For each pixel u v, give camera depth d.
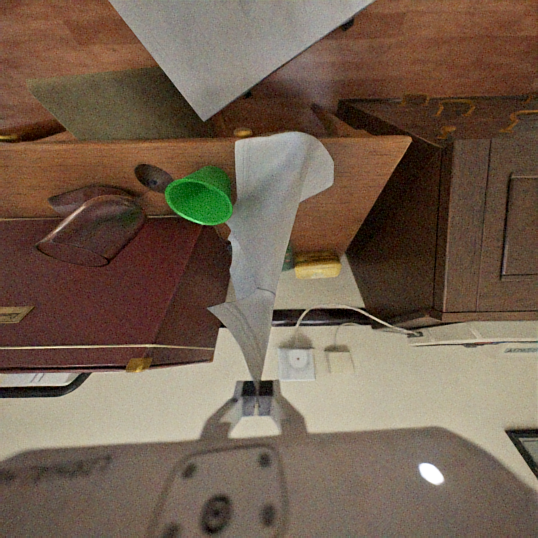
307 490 0.058
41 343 0.190
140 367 0.174
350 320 0.490
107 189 0.277
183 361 0.251
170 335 0.222
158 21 0.191
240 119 0.711
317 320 0.491
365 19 0.501
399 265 0.359
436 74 0.604
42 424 0.365
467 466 0.066
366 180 0.297
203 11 0.186
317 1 0.182
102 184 0.296
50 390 0.237
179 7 0.184
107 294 0.231
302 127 0.739
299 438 0.075
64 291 0.235
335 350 0.453
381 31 0.521
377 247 0.438
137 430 0.357
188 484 0.058
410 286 0.331
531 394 0.387
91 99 0.361
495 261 0.256
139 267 0.262
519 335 0.278
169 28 0.196
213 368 0.430
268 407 0.108
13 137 0.281
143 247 0.292
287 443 0.073
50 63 0.567
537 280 0.258
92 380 0.416
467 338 0.294
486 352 0.388
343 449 0.071
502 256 0.254
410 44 0.544
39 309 0.218
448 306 0.263
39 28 0.506
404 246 0.343
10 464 0.062
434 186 0.273
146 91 0.351
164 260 0.271
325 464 0.066
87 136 0.422
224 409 0.095
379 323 0.432
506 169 0.242
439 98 0.603
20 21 0.495
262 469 0.063
